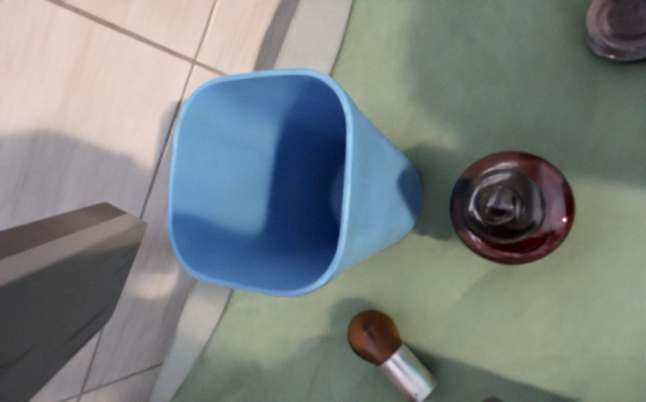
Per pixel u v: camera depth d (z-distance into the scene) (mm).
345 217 110
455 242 194
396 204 155
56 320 52
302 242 186
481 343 187
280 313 236
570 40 176
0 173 206
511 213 112
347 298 218
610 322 166
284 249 173
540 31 181
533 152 181
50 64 204
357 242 122
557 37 178
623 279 164
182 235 143
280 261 158
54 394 291
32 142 212
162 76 257
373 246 142
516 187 128
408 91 207
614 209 166
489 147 189
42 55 200
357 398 213
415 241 202
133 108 250
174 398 268
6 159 206
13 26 186
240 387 246
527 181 127
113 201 266
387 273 208
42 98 207
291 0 320
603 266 167
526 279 179
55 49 203
